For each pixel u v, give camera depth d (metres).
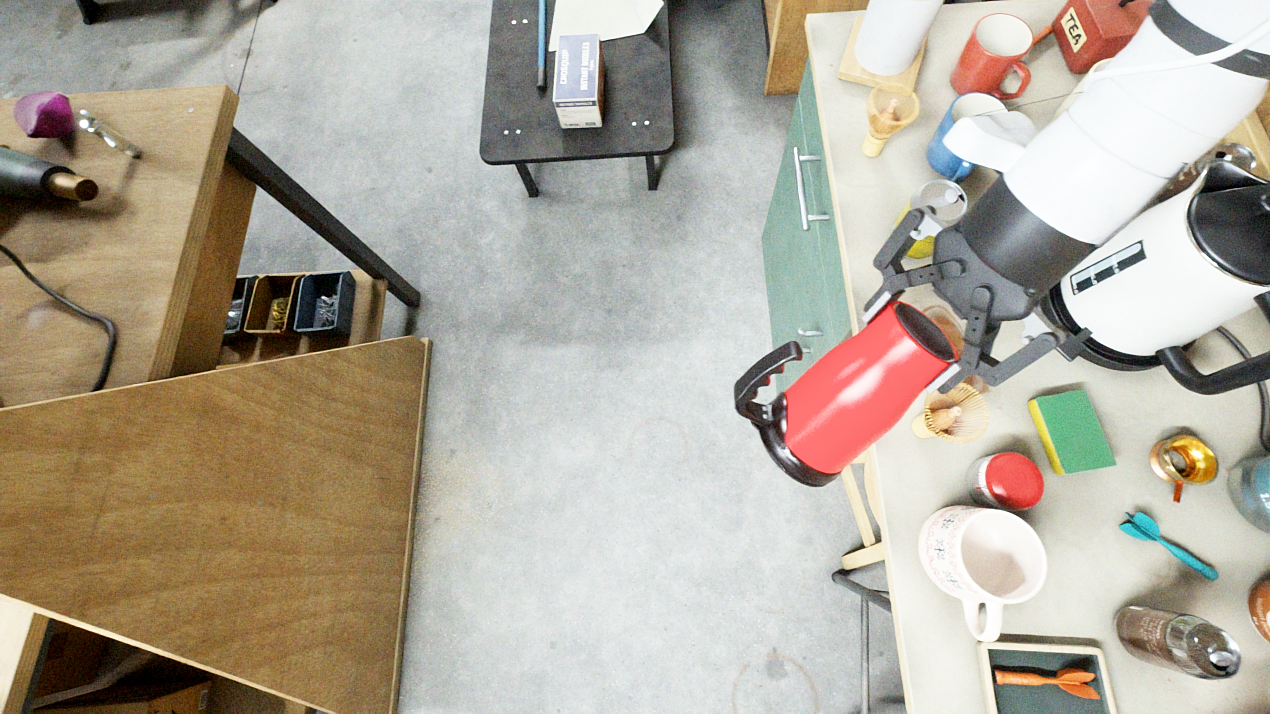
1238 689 0.635
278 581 1.062
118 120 1.006
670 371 1.700
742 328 1.726
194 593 0.880
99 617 0.739
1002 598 0.599
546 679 1.458
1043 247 0.378
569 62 1.558
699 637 1.463
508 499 1.613
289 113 2.133
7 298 0.902
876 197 0.867
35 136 0.963
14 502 0.652
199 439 0.902
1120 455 0.722
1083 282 0.727
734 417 1.641
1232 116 0.313
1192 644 0.569
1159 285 0.636
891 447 0.747
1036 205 0.371
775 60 1.843
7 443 0.648
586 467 1.627
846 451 0.525
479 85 2.106
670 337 1.734
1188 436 0.697
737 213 1.854
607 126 1.619
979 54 0.837
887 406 0.496
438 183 1.979
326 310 1.587
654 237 1.848
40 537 0.676
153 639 0.811
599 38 1.583
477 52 2.159
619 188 1.917
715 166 1.917
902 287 0.482
